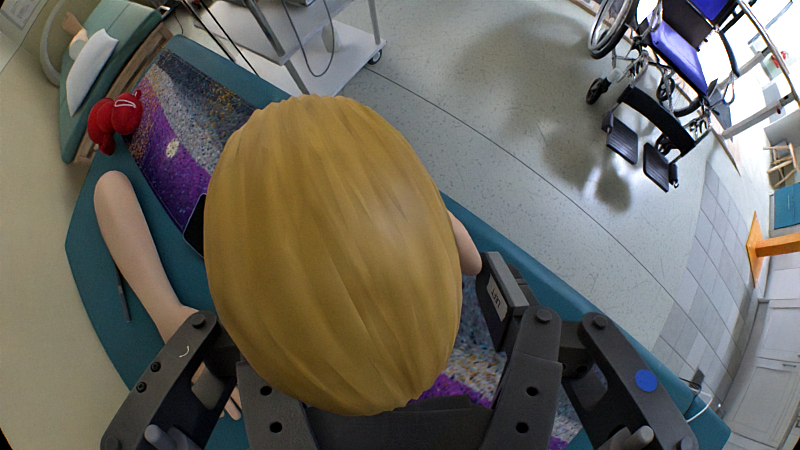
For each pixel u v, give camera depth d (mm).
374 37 964
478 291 114
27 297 161
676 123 705
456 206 322
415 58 1140
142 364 295
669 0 559
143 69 593
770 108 442
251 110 351
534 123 1068
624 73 788
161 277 291
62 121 433
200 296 312
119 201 276
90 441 125
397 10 1202
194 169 341
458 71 1120
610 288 943
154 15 473
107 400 239
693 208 968
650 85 1093
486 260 105
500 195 1025
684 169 1005
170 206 334
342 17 1210
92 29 562
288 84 990
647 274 938
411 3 1209
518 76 1109
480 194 1029
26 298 157
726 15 335
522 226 1003
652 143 1035
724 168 989
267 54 652
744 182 960
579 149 1043
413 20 1184
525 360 52
